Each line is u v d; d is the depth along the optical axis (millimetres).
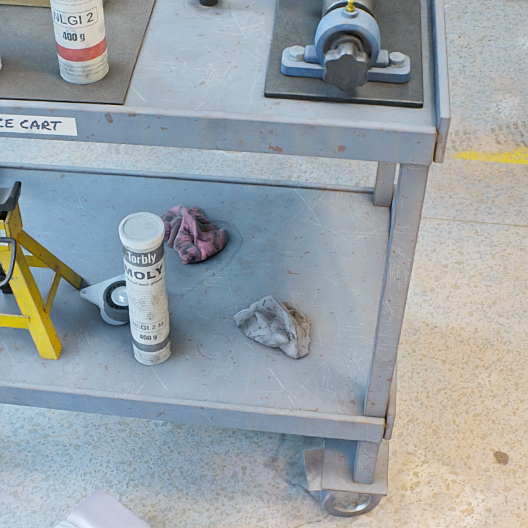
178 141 1124
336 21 1075
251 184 1779
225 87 1135
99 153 2334
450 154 2263
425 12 1215
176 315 1591
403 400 1829
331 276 1626
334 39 1091
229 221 1722
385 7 1212
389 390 1391
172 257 1674
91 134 1138
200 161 2294
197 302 1606
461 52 2519
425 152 1075
